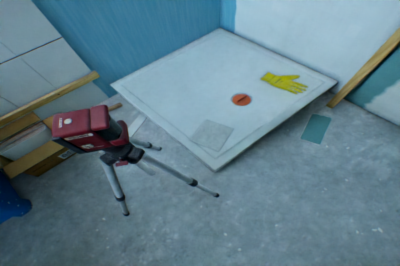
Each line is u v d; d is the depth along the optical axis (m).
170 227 0.980
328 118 1.195
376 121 1.175
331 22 0.989
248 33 1.394
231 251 0.911
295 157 1.105
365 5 0.852
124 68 1.305
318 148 1.121
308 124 1.186
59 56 1.014
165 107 1.203
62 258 0.950
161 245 0.945
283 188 1.029
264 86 1.233
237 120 1.127
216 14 1.424
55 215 1.051
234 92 1.234
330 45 1.073
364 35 0.934
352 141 1.125
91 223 1.018
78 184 1.126
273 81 1.235
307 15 1.041
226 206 1.008
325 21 1.004
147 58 1.354
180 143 1.099
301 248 0.896
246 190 1.039
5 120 1.074
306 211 0.968
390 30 0.856
